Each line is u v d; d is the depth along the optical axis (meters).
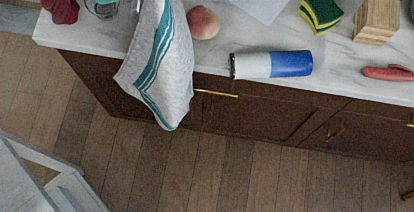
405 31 0.964
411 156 1.482
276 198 1.665
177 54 0.802
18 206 0.880
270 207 1.652
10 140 0.998
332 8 0.914
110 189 1.650
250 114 1.307
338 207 1.662
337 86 0.910
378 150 1.478
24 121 1.729
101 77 1.195
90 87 1.290
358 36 0.923
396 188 1.697
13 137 1.038
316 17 0.911
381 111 1.057
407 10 0.983
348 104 1.048
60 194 1.396
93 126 1.734
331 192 1.681
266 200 1.660
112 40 0.926
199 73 1.012
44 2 0.836
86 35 0.928
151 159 1.697
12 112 1.740
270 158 1.718
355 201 1.673
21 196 0.888
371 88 0.912
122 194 1.646
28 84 1.784
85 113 1.751
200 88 1.019
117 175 1.670
